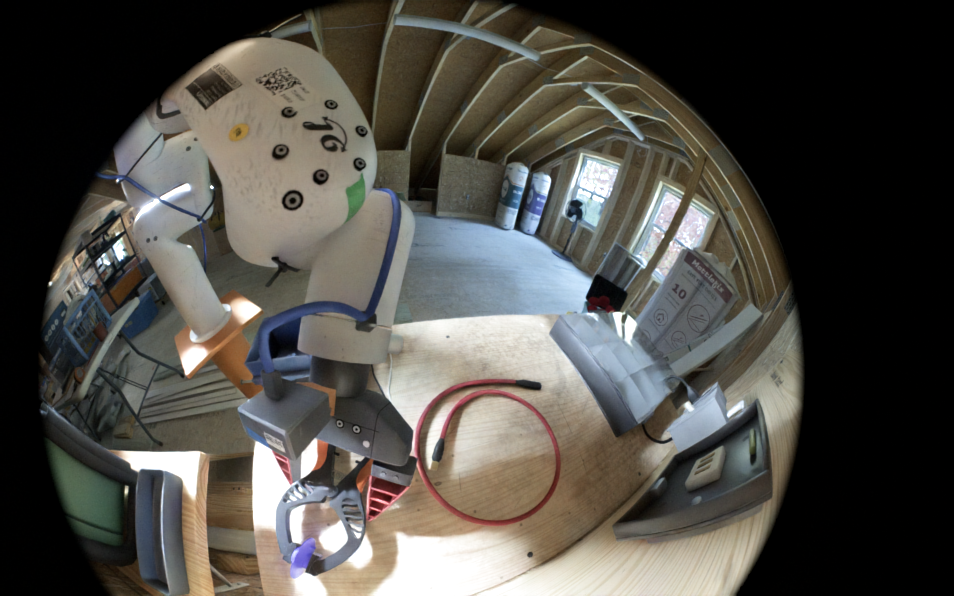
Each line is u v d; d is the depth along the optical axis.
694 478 0.062
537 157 2.392
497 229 3.249
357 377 0.161
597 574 0.084
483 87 0.971
